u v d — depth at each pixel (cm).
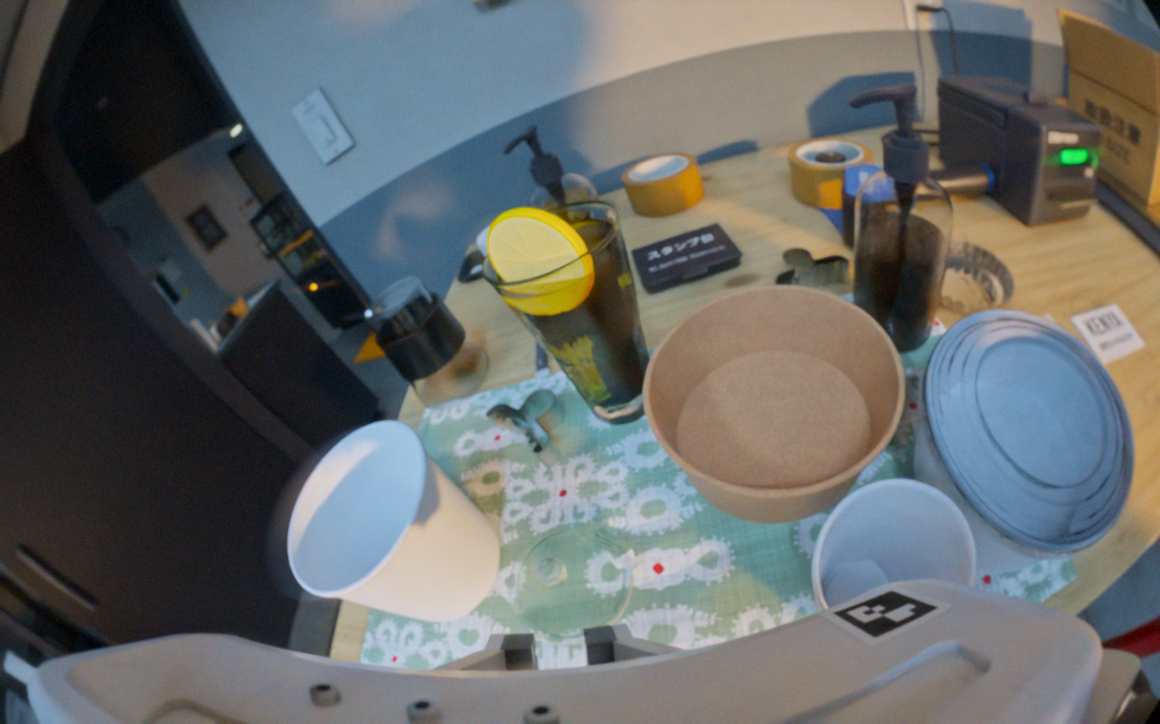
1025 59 27.4
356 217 65.3
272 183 543.8
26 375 39.1
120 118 108.4
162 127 168.5
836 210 36.9
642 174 53.2
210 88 182.8
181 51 109.6
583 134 55.7
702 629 18.1
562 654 19.8
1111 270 14.2
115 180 161.5
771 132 52.7
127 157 153.6
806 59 43.3
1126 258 12.9
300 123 51.1
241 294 313.3
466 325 49.6
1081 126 12.3
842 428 21.6
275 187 549.7
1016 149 20.3
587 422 31.4
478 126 54.9
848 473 15.0
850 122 48.9
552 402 33.9
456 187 62.1
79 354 57.8
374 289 76.6
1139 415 8.2
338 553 23.4
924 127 43.3
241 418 116.7
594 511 25.8
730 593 18.8
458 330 38.2
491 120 54.3
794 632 6.9
